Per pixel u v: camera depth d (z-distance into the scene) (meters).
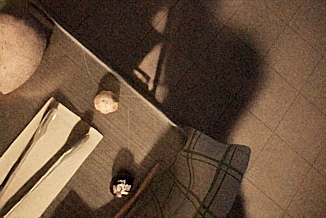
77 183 0.330
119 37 1.252
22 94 0.337
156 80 1.247
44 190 0.318
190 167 0.309
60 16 1.220
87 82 0.354
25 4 0.358
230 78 1.317
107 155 0.342
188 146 0.321
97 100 0.323
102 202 0.331
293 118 1.340
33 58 0.297
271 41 1.397
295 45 1.420
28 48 0.288
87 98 0.351
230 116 1.281
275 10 1.436
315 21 1.472
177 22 1.319
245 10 1.402
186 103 1.253
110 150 0.344
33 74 0.344
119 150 0.346
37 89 0.341
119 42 1.248
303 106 1.363
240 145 0.281
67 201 0.324
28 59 0.291
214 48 1.330
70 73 0.352
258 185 1.245
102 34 1.240
